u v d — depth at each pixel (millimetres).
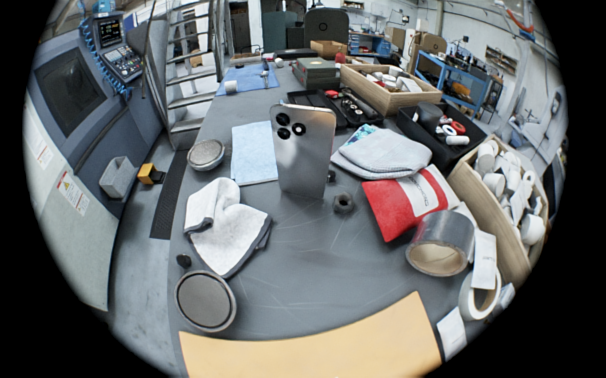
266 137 380
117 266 472
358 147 347
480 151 212
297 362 58
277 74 809
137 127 1259
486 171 197
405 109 417
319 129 185
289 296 143
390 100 432
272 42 1617
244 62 1051
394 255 173
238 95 616
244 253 186
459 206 196
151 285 500
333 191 279
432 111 335
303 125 187
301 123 188
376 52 5693
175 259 163
